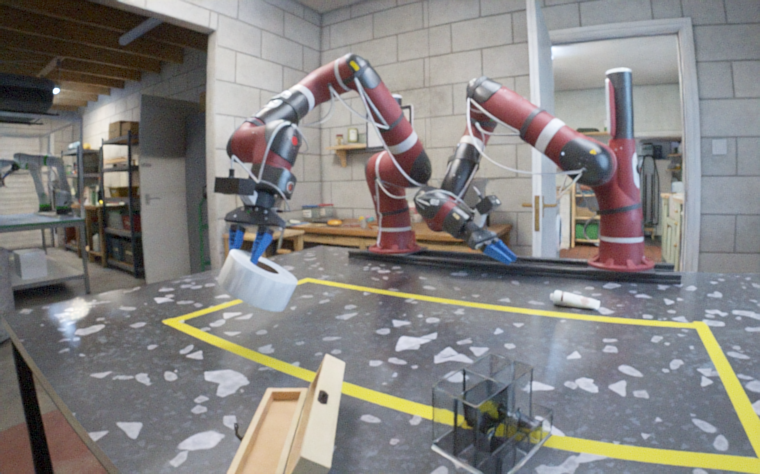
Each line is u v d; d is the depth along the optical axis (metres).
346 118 3.156
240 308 0.923
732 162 1.934
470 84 1.200
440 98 2.767
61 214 3.456
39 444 0.741
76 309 0.817
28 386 0.736
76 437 1.307
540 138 1.055
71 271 3.407
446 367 0.626
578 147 1.001
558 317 0.835
